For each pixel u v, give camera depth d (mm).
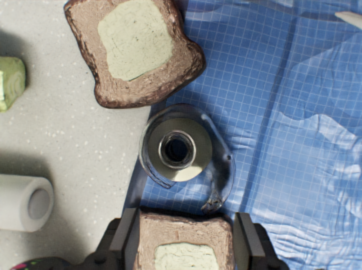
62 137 307
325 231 267
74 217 313
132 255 138
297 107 262
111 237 135
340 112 256
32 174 317
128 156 296
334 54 253
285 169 268
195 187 285
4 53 311
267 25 261
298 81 260
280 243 275
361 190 258
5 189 273
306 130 262
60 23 297
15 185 276
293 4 255
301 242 271
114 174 300
